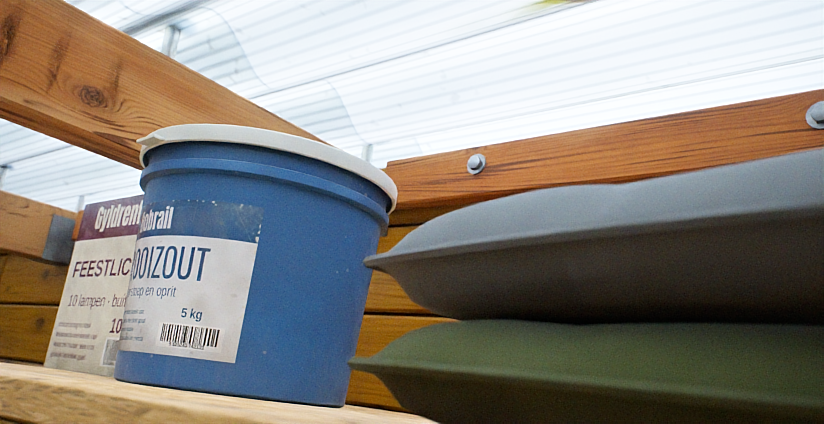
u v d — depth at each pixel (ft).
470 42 2.517
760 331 0.711
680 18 2.142
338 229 1.871
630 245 0.772
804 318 0.746
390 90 2.862
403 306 3.096
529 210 0.899
